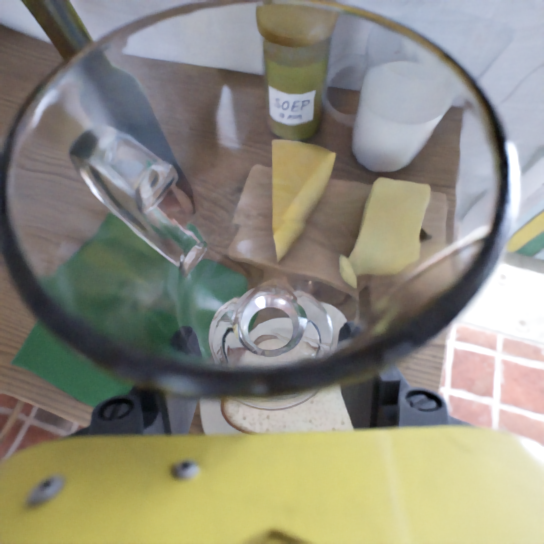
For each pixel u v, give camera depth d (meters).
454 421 0.085
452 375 1.140
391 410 0.090
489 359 1.152
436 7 0.372
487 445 0.052
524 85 0.420
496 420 1.077
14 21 0.588
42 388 0.354
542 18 0.372
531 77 0.412
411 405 0.086
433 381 0.336
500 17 0.372
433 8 0.373
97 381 0.353
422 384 0.336
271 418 0.296
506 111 0.452
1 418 1.165
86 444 0.054
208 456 0.052
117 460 0.051
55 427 1.145
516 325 1.190
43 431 1.141
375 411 0.095
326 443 0.054
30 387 0.355
